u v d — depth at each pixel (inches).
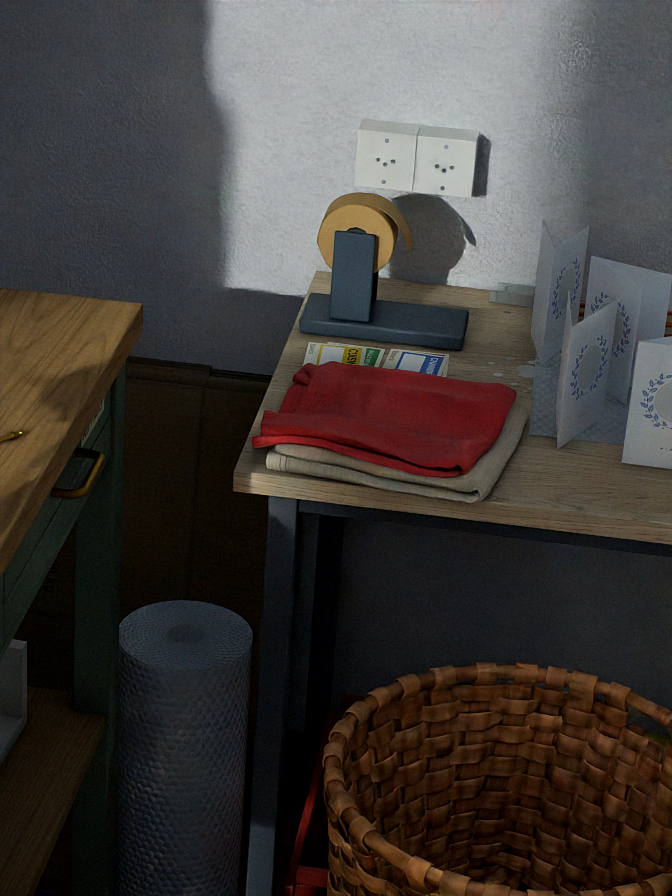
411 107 105.87
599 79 103.98
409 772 90.36
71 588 115.78
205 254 110.73
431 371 98.85
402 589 117.59
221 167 108.58
